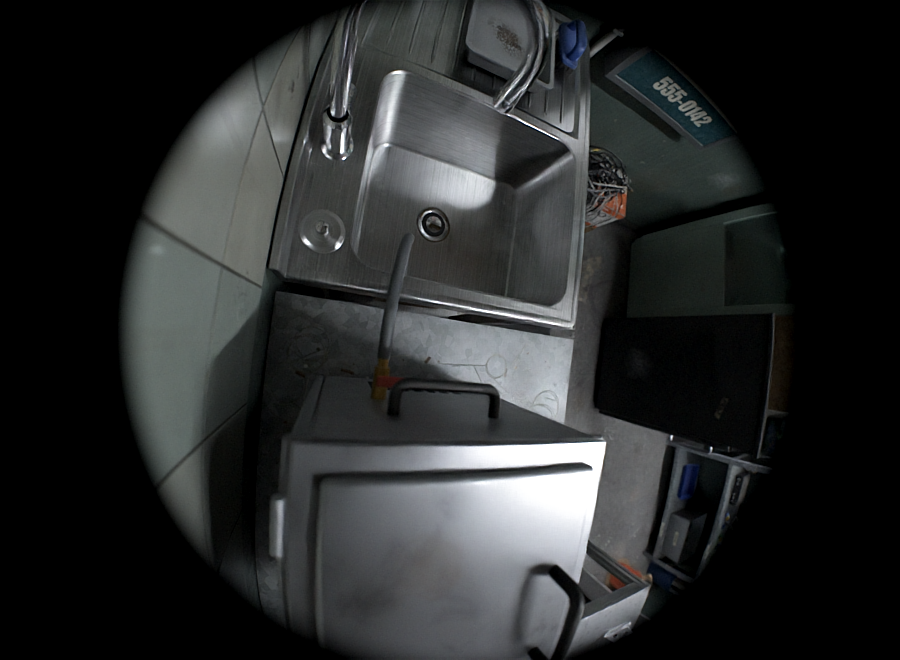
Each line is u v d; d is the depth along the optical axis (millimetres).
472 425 279
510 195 836
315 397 302
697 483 2165
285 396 449
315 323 465
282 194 375
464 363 565
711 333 1219
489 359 586
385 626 188
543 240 721
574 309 641
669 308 1623
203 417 223
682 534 1896
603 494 1885
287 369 450
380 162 696
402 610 193
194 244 172
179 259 156
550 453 253
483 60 530
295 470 177
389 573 190
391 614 190
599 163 1261
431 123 626
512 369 607
